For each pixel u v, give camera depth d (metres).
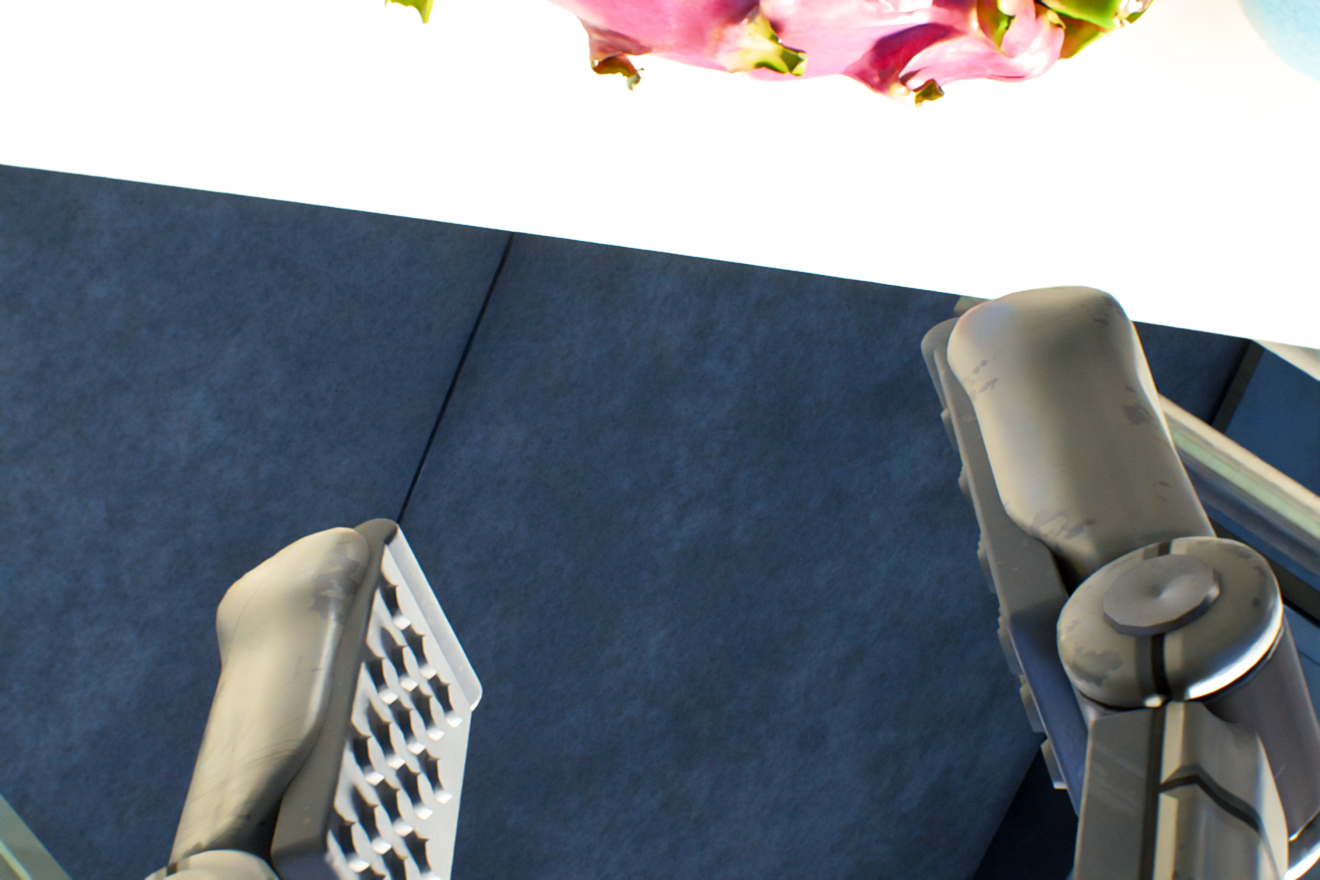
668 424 1.990
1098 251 0.563
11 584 1.623
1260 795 0.123
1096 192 0.551
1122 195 0.558
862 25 0.341
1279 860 0.125
